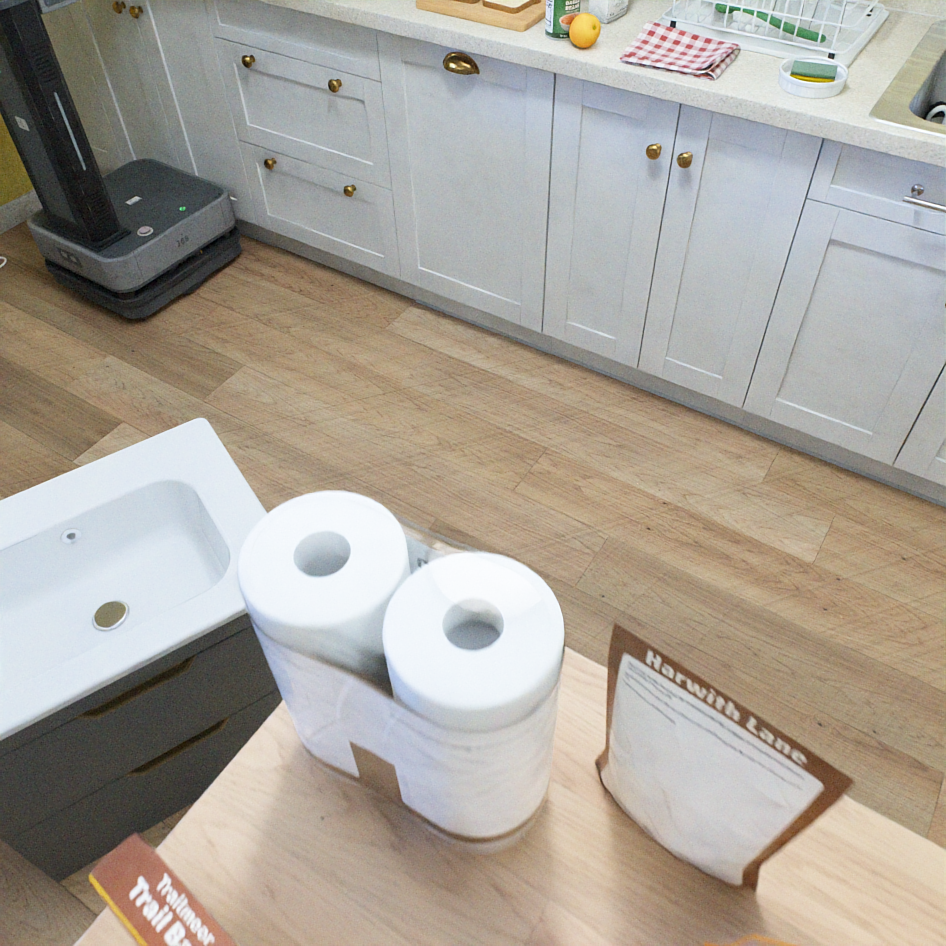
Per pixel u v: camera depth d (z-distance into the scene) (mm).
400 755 629
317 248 2822
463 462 2237
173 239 2585
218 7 2293
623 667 624
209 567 1536
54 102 2207
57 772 1347
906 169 1585
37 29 2095
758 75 1694
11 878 1559
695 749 607
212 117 2600
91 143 3062
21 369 2531
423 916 699
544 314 2349
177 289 2688
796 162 1692
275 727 813
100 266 2488
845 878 711
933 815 1600
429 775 623
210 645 1364
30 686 1247
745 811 605
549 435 2297
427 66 2039
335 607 574
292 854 734
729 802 607
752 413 2249
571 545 2046
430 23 1914
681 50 1755
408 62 2062
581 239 2121
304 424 2347
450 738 556
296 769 785
